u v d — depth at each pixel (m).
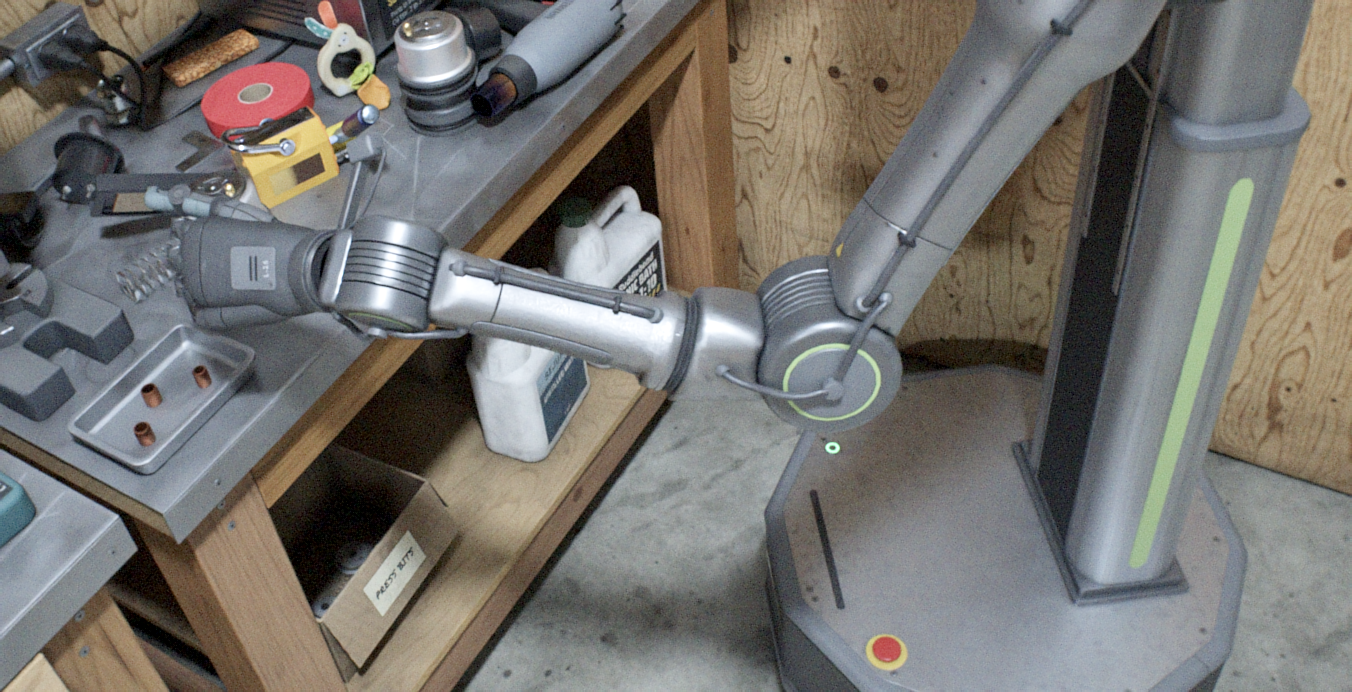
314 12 1.596
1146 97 1.184
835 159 2.042
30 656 0.974
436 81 1.428
